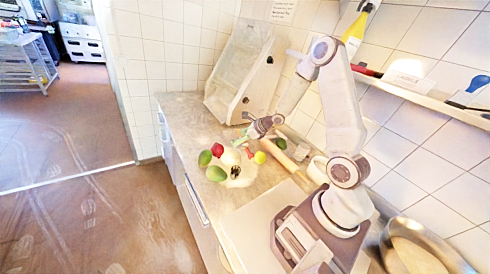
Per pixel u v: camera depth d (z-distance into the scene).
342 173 0.324
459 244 0.520
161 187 1.486
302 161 0.925
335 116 0.342
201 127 0.966
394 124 0.624
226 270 0.921
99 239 1.039
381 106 0.650
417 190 0.597
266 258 0.455
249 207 0.584
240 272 0.423
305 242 0.369
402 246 0.507
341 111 0.328
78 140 1.683
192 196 1.135
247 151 0.829
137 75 1.134
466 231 0.502
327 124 0.361
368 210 0.315
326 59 0.337
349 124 0.317
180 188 1.321
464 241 0.509
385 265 0.493
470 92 0.365
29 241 0.928
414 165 0.593
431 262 0.466
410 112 0.577
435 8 0.475
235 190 0.649
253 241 0.487
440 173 0.536
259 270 0.426
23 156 1.368
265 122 0.548
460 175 0.497
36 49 2.095
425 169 0.568
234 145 0.627
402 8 0.537
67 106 2.109
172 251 1.095
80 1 3.224
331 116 0.350
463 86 0.460
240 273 0.421
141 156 1.579
